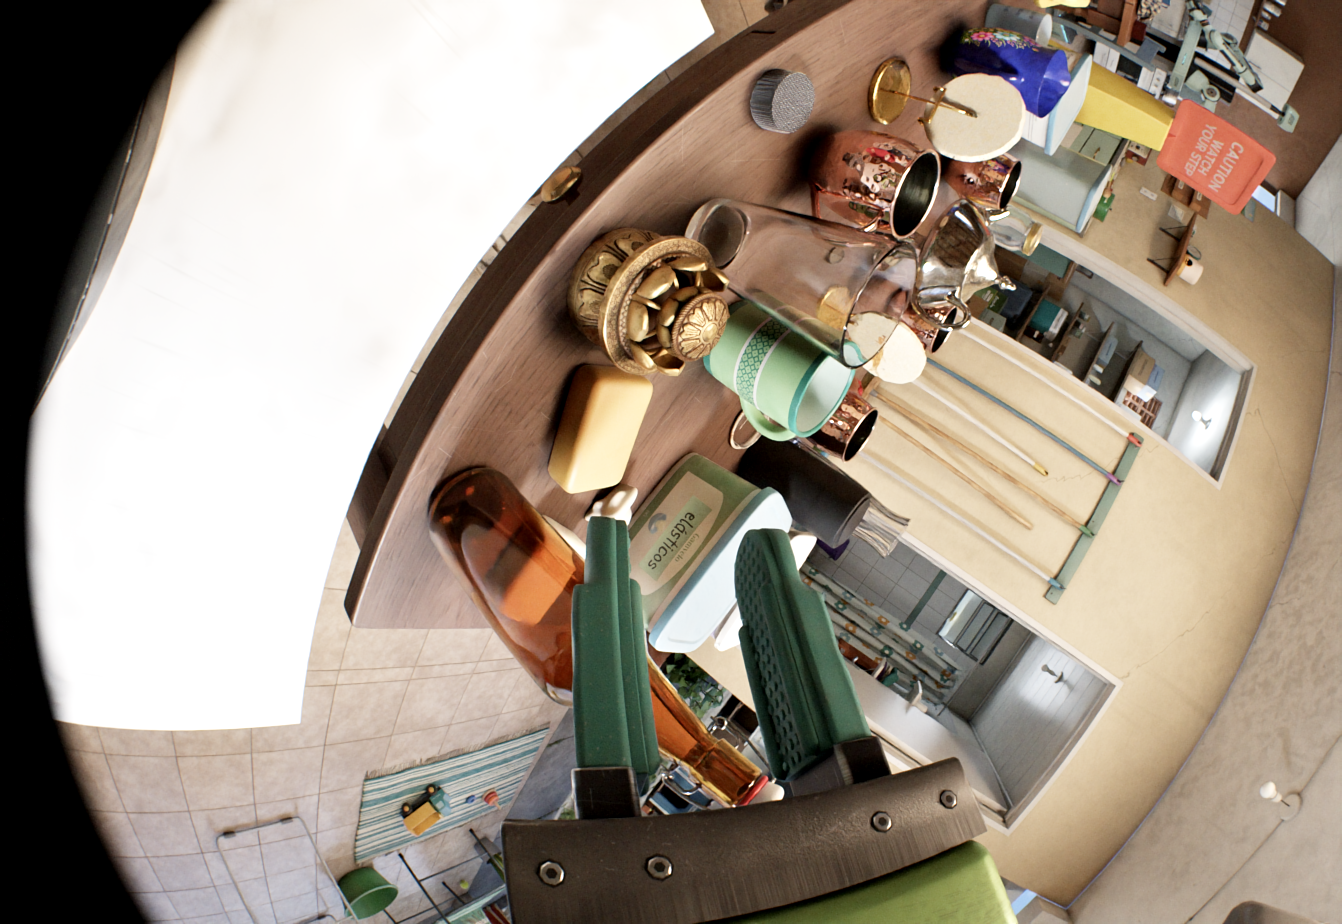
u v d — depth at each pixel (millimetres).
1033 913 1532
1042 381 2084
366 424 178
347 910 860
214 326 74
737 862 66
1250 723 1341
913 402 2189
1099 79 663
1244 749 1282
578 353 286
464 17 88
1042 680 3419
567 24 129
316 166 83
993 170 492
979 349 2172
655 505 454
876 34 277
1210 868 1010
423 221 148
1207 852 1088
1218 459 1885
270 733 633
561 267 234
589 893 53
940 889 71
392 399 186
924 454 2136
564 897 51
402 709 1152
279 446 132
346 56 58
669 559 432
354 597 214
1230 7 1250
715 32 771
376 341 161
